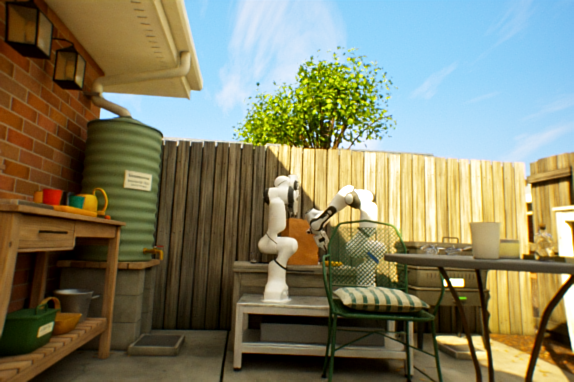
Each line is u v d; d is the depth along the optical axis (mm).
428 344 2803
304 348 2082
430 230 3331
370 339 2154
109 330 2217
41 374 1941
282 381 1943
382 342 2151
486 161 3482
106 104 2808
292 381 1948
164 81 3323
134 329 2390
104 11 2313
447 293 2720
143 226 2581
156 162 2737
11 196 2003
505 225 3425
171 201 3120
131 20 2399
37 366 1478
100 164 2497
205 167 3184
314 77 5469
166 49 2759
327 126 5858
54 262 2498
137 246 2537
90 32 2557
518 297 3338
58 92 2432
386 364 2289
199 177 3169
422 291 2701
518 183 3484
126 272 2433
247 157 3241
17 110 2019
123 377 1907
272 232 2290
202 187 3160
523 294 3349
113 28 2498
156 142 2732
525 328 3310
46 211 1393
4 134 1926
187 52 2954
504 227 3411
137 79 2891
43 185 2311
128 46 2730
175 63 2943
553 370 2383
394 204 3329
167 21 2542
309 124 5159
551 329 3173
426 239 3317
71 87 2278
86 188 2515
